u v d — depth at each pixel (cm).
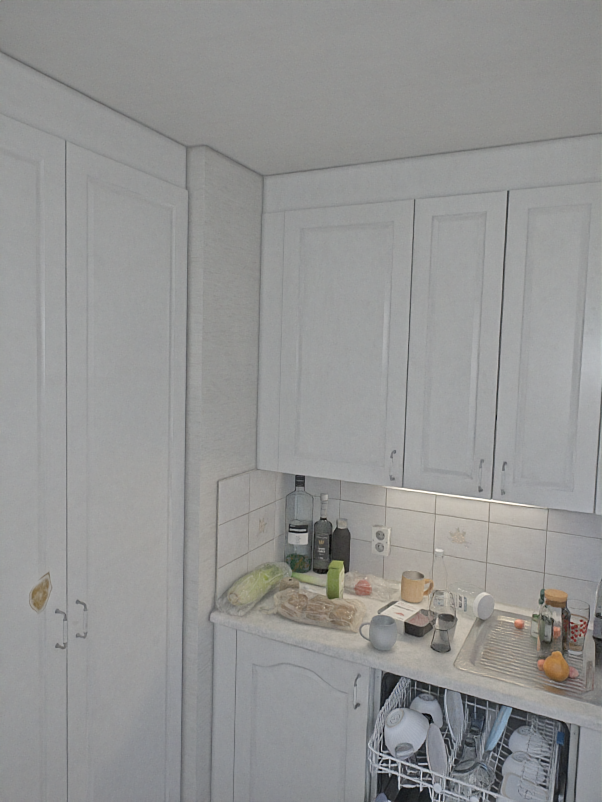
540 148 181.1
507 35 122.4
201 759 211.7
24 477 146.1
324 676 193.5
